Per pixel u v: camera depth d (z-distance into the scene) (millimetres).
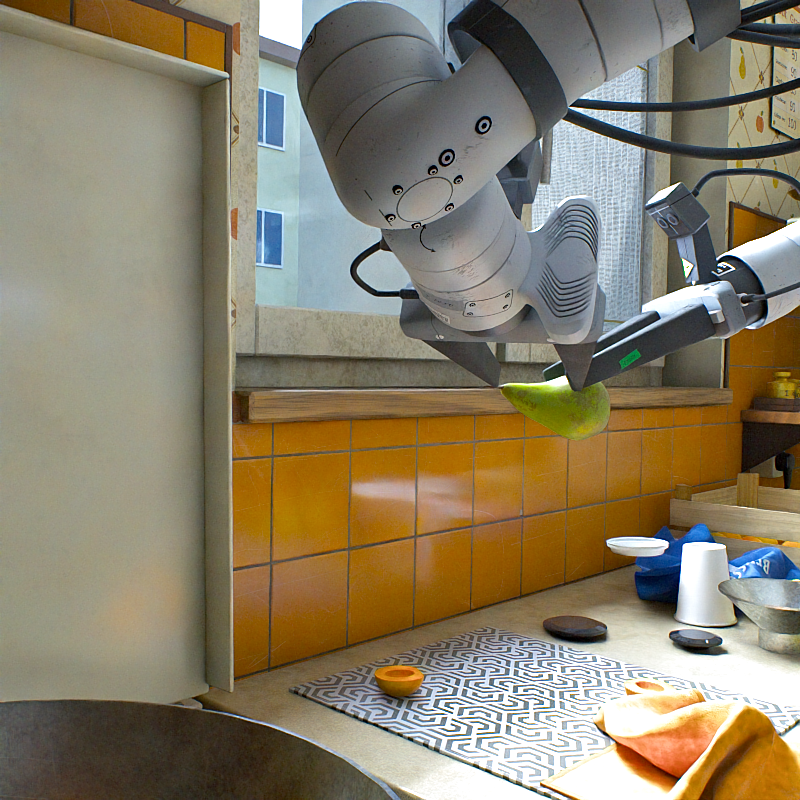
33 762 400
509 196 596
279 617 920
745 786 629
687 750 664
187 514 772
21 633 668
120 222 726
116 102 723
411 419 1054
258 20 994
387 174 380
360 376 1161
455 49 414
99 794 400
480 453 1150
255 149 998
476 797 649
